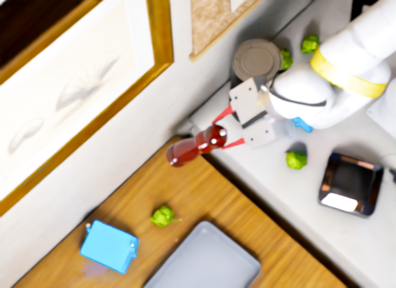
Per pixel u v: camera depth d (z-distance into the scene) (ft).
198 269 4.934
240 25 4.884
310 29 5.583
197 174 5.202
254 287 4.887
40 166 3.881
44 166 3.904
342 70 3.873
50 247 4.994
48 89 3.411
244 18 4.853
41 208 4.421
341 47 3.835
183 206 5.110
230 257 4.964
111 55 3.658
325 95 4.038
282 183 5.101
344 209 4.941
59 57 3.292
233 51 5.123
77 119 3.855
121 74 3.891
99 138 4.367
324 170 5.136
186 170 5.215
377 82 3.904
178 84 4.749
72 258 4.975
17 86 3.183
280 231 5.034
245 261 4.949
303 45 5.434
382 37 3.732
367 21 3.762
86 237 5.031
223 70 5.232
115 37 3.563
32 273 4.939
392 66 5.452
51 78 3.364
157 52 4.014
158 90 4.559
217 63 5.040
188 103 5.141
